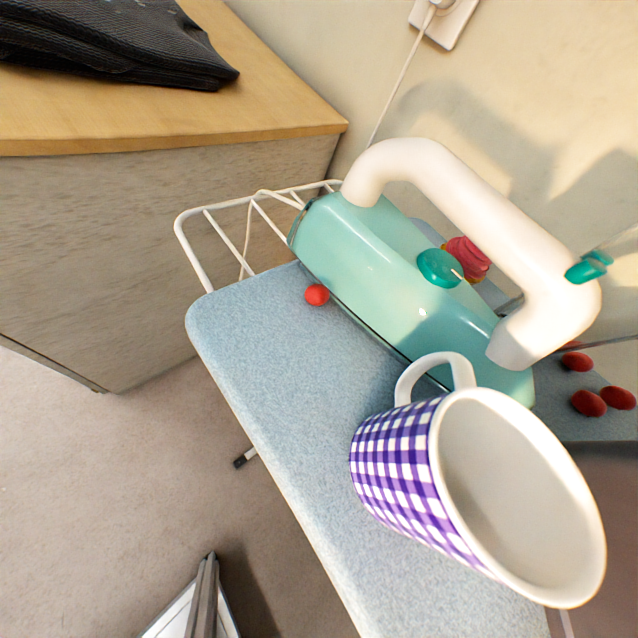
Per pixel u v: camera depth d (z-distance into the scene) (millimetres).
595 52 287
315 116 477
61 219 361
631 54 274
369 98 471
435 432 126
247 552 814
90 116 316
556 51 304
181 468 871
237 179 471
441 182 179
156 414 928
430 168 181
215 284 712
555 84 312
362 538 178
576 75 300
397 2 391
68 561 725
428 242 240
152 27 382
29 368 905
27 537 729
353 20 443
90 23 326
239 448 941
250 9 596
